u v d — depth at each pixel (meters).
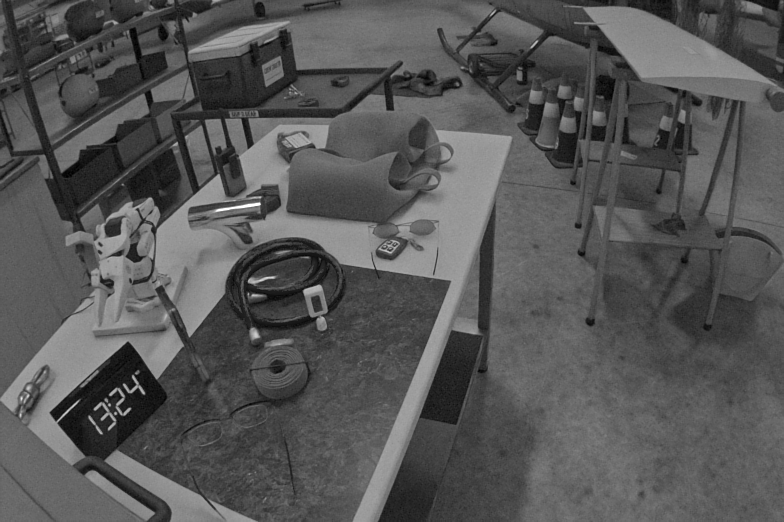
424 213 1.028
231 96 2.015
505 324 2.024
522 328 1.996
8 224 1.700
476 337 1.658
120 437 0.610
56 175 1.942
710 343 1.784
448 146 1.146
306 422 0.640
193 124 2.899
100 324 0.656
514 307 2.099
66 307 2.108
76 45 1.958
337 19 8.632
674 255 2.269
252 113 1.964
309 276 0.874
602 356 1.824
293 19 9.430
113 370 0.607
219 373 0.719
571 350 1.870
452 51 5.368
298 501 0.544
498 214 2.684
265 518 0.525
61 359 0.756
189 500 0.543
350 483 0.562
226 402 0.674
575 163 2.766
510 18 7.582
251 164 1.312
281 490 0.557
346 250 0.948
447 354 1.610
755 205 2.584
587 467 1.453
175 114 2.102
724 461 1.346
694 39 1.606
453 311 0.796
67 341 0.795
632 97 4.143
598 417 1.604
